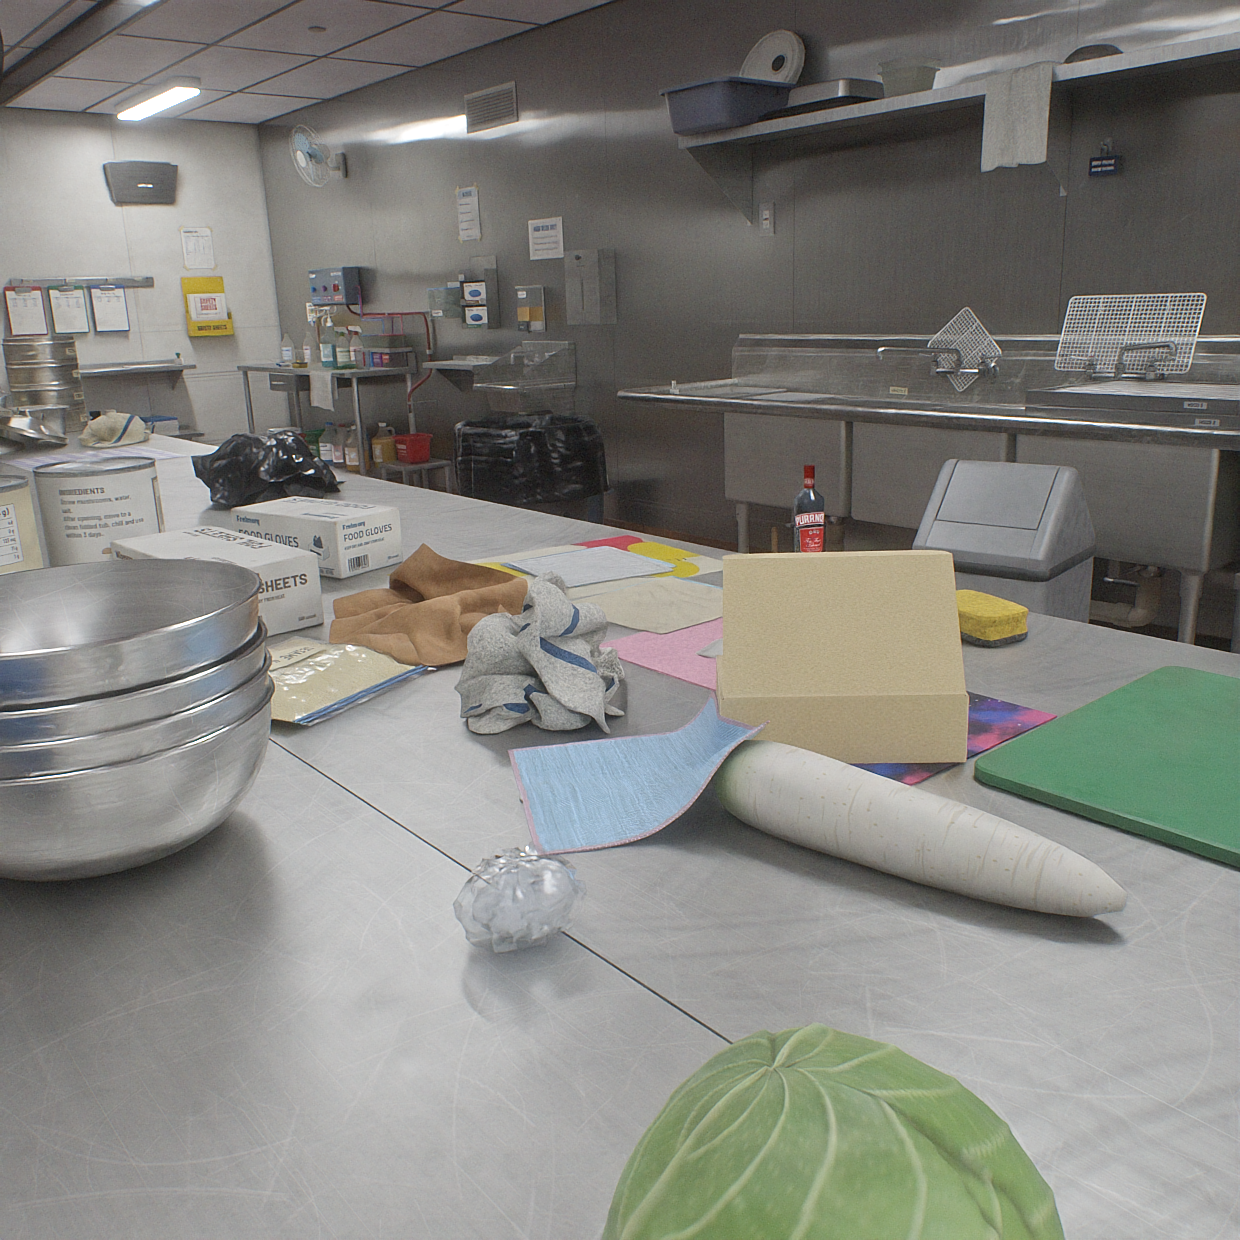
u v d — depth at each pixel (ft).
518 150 19.886
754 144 15.780
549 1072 1.890
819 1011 2.025
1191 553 9.854
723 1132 1.157
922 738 3.027
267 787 3.058
